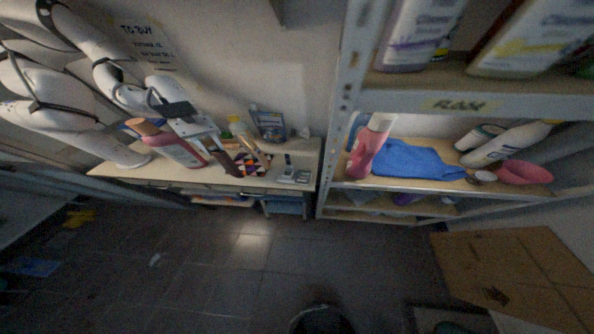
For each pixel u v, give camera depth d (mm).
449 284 946
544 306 605
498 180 528
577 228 580
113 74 371
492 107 216
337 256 1077
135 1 376
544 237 650
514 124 592
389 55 233
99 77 339
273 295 934
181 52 473
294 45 430
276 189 561
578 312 541
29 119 377
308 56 452
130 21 412
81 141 473
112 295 938
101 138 506
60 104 383
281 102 609
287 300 917
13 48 361
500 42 202
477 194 502
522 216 738
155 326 846
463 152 619
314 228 1214
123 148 565
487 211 654
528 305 642
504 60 210
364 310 885
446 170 547
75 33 347
